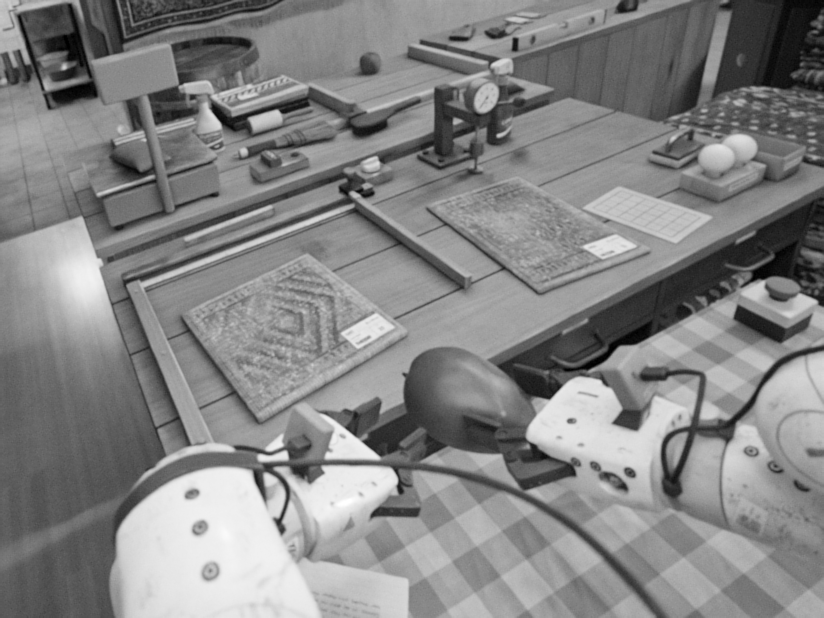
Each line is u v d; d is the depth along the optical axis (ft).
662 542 2.160
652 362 2.884
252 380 2.991
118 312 3.747
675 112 8.100
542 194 4.154
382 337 3.120
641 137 4.747
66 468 5.802
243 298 3.605
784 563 2.042
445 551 2.249
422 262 3.722
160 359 3.159
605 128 4.988
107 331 7.609
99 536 5.113
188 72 7.348
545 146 4.865
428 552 2.256
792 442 1.033
